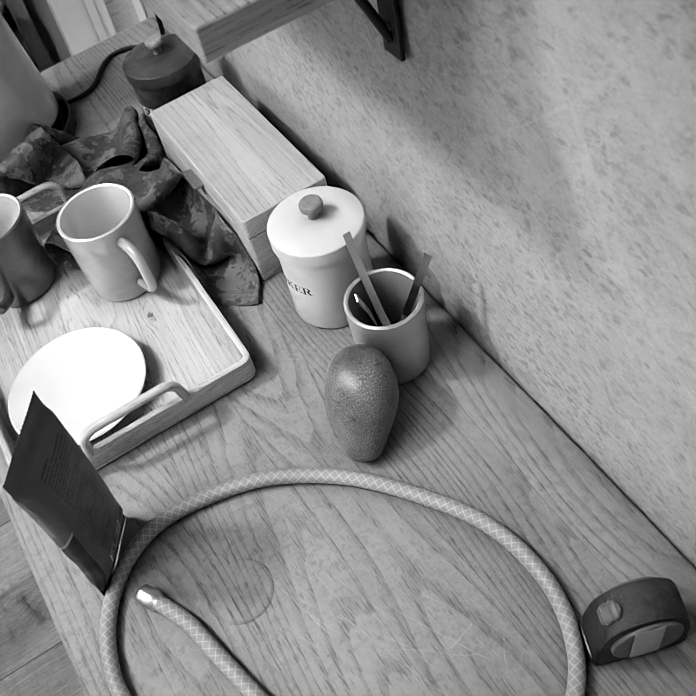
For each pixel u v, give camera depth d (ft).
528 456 2.473
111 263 2.894
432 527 2.393
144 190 3.206
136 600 2.353
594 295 1.961
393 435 2.584
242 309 2.970
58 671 5.433
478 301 2.577
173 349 2.889
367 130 2.618
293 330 2.880
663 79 1.383
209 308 2.894
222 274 3.072
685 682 2.044
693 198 1.479
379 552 2.374
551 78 1.656
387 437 2.497
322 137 3.009
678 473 2.049
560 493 2.390
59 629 2.385
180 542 2.487
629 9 1.362
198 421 2.726
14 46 3.382
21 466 1.973
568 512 2.354
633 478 2.283
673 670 2.066
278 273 3.041
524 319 2.361
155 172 3.230
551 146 1.787
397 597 2.291
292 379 2.763
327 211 2.648
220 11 1.465
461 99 2.012
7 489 1.915
